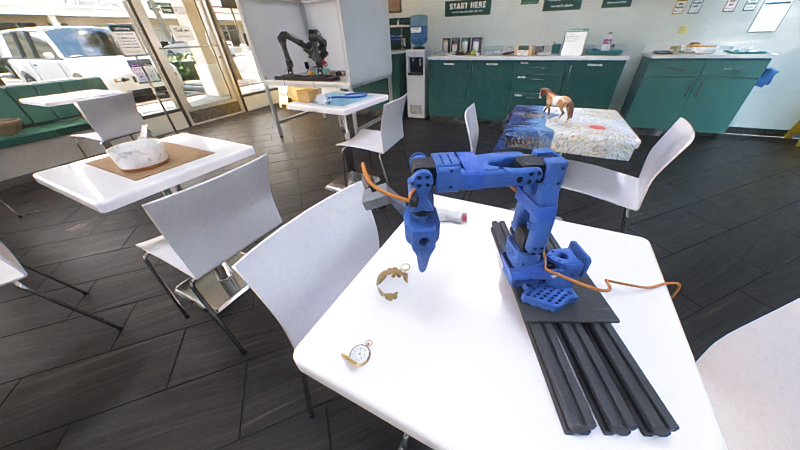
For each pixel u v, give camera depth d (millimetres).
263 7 3259
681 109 3161
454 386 379
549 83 3392
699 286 1451
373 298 509
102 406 1055
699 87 3001
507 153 354
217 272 1514
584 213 2050
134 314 1408
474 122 1761
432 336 442
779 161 2702
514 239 423
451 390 375
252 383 1109
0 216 2264
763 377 500
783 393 467
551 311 431
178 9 4038
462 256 597
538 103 3557
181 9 4071
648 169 1432
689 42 3127
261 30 3292
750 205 2073
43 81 3003
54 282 1615
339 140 3647
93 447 949
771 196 2170
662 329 440
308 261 735
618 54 3074
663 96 3157
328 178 2684
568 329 413
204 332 1309
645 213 2028
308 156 3193
